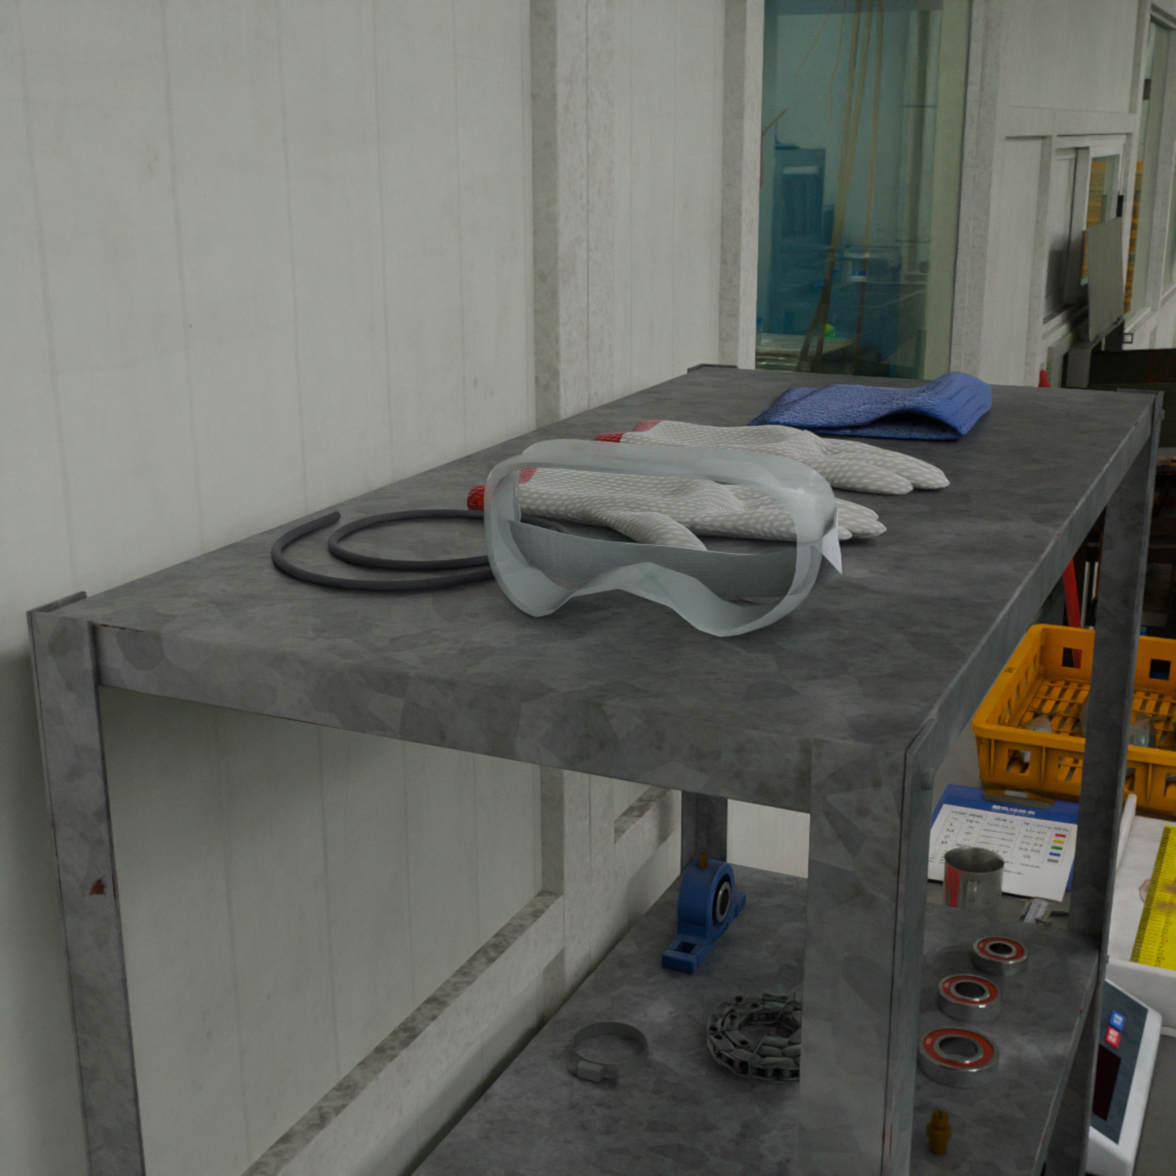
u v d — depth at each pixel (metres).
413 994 1.158
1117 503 1.297
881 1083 0.571
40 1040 0.800
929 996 1.303
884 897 0.551
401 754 1.101
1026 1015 1.274
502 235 1.147
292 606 0.707
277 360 0.916
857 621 0.682
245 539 0.824
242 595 0.724
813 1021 0.577
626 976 1.336
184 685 0.672
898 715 0.573
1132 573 1.307
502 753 0.610
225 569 0.768
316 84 0.920
